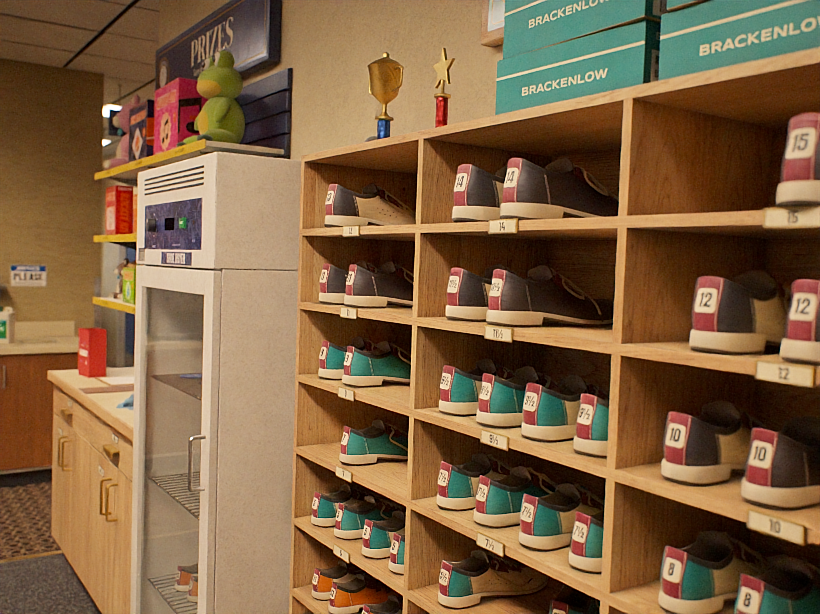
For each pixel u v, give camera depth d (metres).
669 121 1.153
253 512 2.013
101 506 2.918
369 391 1.748
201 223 1.987
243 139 3.090
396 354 1.846
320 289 1.900
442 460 1.595
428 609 1.508
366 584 1.880
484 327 1.372
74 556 3.465
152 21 4.412
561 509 1.311
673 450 1.066
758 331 1.040
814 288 0.923
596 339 1.183
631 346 1.107
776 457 0.963
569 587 1.424
